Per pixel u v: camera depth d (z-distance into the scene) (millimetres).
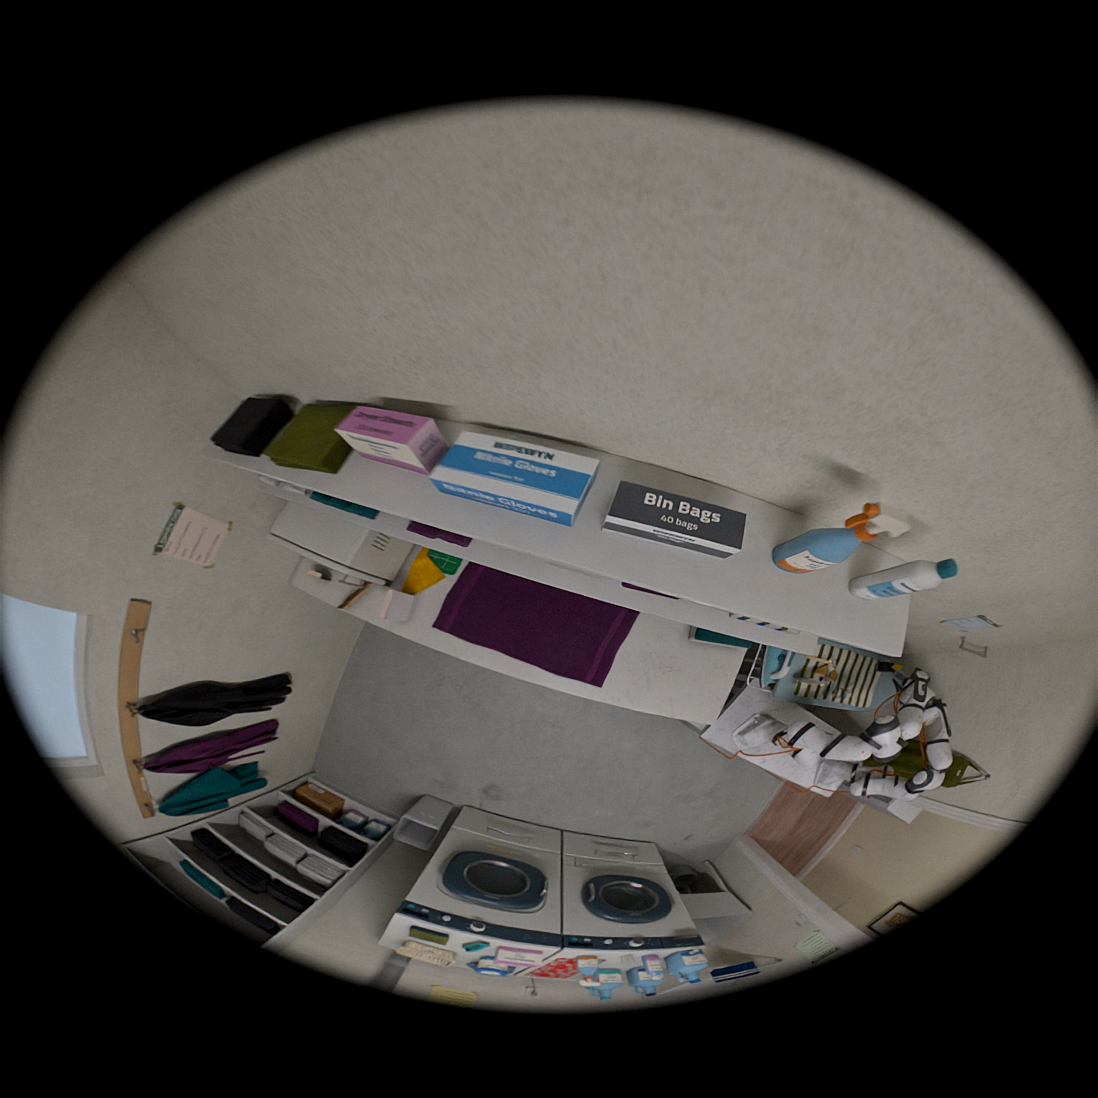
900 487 353
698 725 1697
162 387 393
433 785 1734
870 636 474
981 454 198
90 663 299
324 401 646
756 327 235
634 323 289
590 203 130
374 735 1849
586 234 174
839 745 707
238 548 967
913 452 280
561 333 334
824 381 263
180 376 430
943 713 679
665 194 102
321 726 1811
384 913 577
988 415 146
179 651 724
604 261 207
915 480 321
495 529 544
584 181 100
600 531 542
